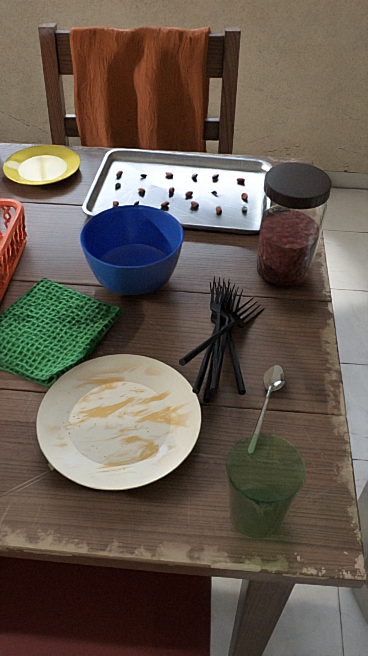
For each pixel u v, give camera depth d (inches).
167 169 43.00
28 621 31.91
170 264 31.74
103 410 27.77
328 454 26.60
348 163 92.85
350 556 23.31
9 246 36.52
